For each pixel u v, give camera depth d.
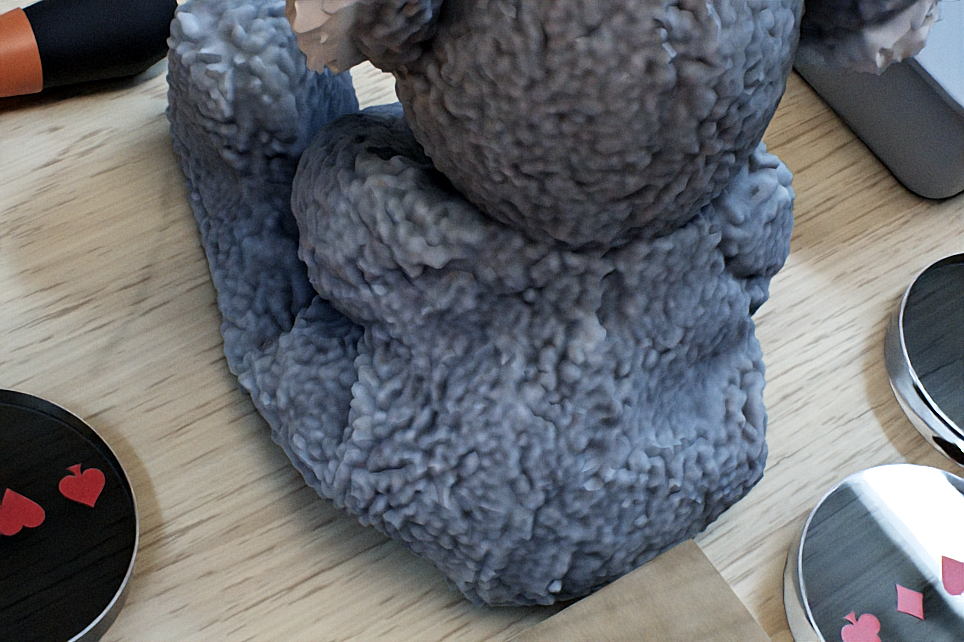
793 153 0.558
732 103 0.356
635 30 0.339
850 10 0.372
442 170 0.384
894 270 0.538
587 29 0.341
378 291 0.401
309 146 0.447
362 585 0.440
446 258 0.389
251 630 0.427
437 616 0.440
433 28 0.353
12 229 0.479
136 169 0.500
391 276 0.399
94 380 0.458
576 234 0.380
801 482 0.486
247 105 0.453
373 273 0.398
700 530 0.442
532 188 0.368
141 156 0.503
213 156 0.474
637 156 0.357
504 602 0.428
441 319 0.399
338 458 0.416
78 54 0.492
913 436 0.503
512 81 0.351
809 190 0.550
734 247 0.407
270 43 0.452
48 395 0.452
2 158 0.493
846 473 0.491
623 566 0.423
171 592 0.428
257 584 0.434
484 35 0.349
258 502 0.447
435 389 0.402
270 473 0.453
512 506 0.404
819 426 0.498
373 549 0.447
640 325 0.399
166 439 0.452
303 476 0.430
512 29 0.346
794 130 0.564
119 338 0.467
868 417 0.503
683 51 0.343
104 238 0.484
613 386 0.399
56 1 0.493
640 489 0.410
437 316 0.398
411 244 0.389
